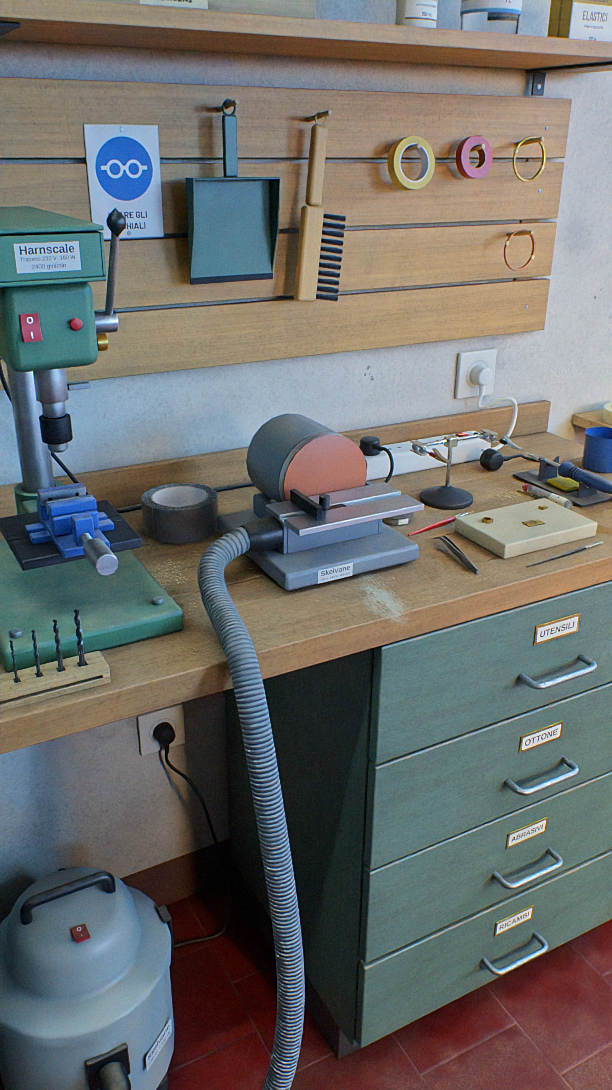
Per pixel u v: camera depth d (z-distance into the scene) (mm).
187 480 1382
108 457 1326
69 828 1551
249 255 1260
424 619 1067
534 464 1538
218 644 977
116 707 902
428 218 1412
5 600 1010
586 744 1335
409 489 1422
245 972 1592
